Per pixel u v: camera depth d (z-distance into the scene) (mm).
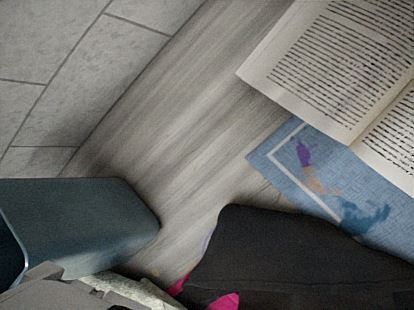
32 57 239
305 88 224
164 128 312
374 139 205
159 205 316
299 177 252
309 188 248
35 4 204
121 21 258
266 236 248
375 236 225
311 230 231
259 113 268
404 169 189
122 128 337
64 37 241
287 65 233
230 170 281
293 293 240
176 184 306
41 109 288
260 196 268
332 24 216
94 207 274
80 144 361
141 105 325
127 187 323
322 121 221
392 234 220
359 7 205
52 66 257
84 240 242
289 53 233
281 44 237
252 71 250
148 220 302
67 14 225
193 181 298
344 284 224
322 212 243
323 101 219
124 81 320
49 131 317
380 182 224
